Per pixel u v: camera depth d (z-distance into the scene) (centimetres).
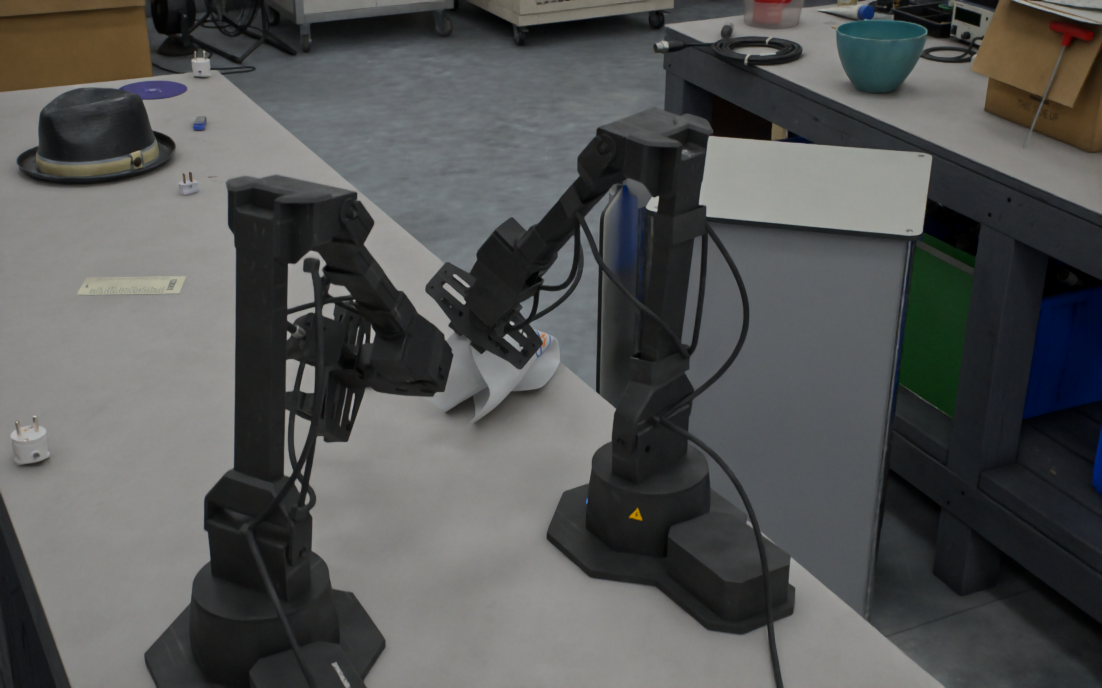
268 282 126.4
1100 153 276.8
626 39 711.4
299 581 135.2
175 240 236.0
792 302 252.3
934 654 285.0
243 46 692.8
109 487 168.3
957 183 279.8
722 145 282.2
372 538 159.0
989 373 281.4
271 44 693.5
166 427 180.9
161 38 703.4
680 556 148.5
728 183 262.7
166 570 153.6
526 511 163.9
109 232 238.8
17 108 298.3
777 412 261.6
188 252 231.6
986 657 284.5
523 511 163.9
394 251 232.7
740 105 342.9
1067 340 303.5
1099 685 277.9
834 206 252.3
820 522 268.5
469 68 663.2
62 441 177.8
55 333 204.7
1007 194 268.3
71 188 257.1
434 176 532.1
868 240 244.4
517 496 166.8
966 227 343.2
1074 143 279.9
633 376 150.7
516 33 696.3
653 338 148.3
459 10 762.8
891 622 293.9
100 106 259.9
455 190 518.9
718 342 259.0
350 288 142.2
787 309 253.1
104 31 618.3
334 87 633.7
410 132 578.4
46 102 302.4
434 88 634.0
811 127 318.9
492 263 159.7
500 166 542.6
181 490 167.7
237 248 127.1
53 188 257.0
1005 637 290.2
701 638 143.6
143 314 210.6
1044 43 279.6
